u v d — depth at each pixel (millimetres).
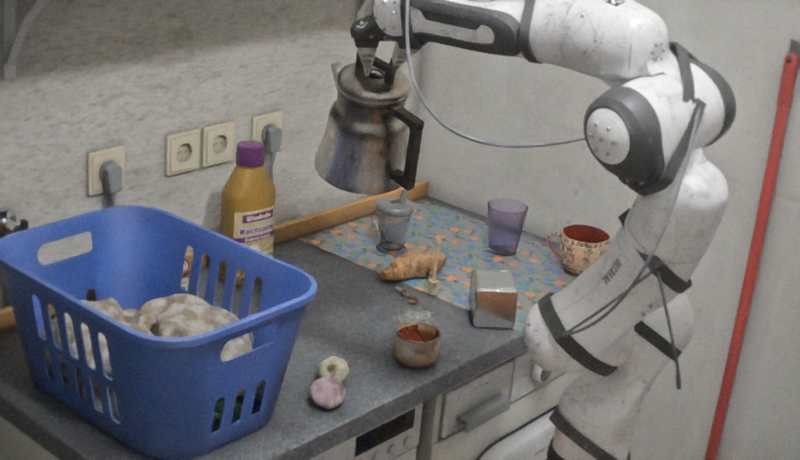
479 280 2210
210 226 2426
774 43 2207
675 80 1456
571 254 2427
